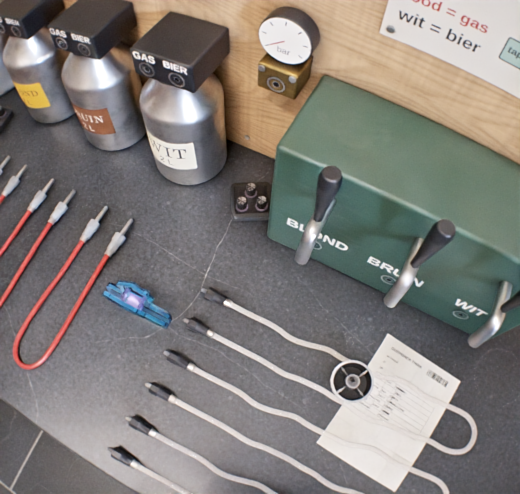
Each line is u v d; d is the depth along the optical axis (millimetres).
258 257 636
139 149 708
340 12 412
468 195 432
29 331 579
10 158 699
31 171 688
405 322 602
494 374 572
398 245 493
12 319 585
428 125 468
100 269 614
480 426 542
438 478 514
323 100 476
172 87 516
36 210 658
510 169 450
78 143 712
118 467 512
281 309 606
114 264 625
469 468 518
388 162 444
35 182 679
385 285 593
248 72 557
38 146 709
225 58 552
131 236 644
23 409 534
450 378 570
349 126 462
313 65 495
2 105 751
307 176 466
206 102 544
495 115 422
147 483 506
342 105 474
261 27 438
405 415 549
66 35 506
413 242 462
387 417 548
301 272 629
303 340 589
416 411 551
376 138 457
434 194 431
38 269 618
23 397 541
